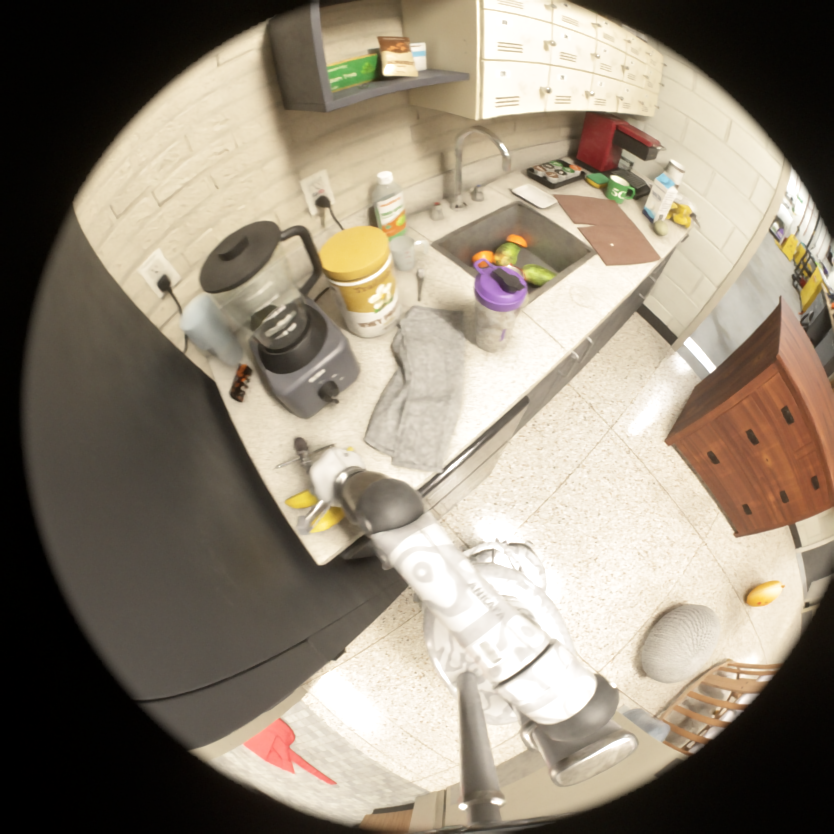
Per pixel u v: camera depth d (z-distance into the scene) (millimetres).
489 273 569
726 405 1036
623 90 547
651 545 1360
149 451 312
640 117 845
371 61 328
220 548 350
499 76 396
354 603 639
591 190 990
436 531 323
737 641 984
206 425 577
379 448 641
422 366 687
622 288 795
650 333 1811
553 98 512
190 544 289
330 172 632
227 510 447
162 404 420
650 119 809
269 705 182
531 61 372
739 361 1094
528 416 1357
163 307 546
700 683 852
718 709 683
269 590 388
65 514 93
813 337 1542
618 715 792
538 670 214
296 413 635
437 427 650
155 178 297
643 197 1007
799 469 698
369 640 1252
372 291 607
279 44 190
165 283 490
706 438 1245
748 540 1275
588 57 376
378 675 1178
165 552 231
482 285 559
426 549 304
